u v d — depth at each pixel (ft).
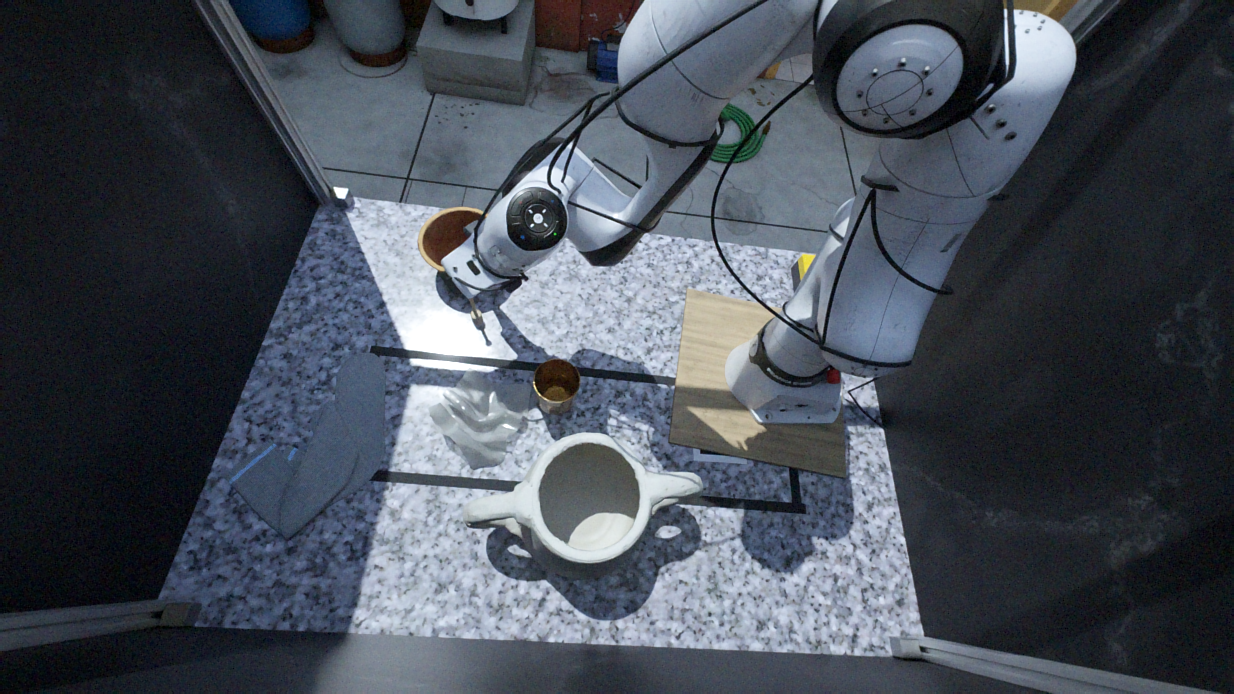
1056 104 1.135
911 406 2.699
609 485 2.523
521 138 6.955
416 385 2.674
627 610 2.332
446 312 2.886
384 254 3.002
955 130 1.180
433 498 2.438
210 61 2.115
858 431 2.890
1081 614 1.742
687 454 2.699
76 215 1.620
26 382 1.521
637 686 1.483
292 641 1.883
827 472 2.727
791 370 2.409
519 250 1.749
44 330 1.558
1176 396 1.534
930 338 2.608
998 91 1.091
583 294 3.058
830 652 2.365
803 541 2.575
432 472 2.490
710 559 2.478
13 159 1.427
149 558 2.057
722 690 1.496
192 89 2.036
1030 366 2.028
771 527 2.586
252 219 2.486
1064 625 1.795
